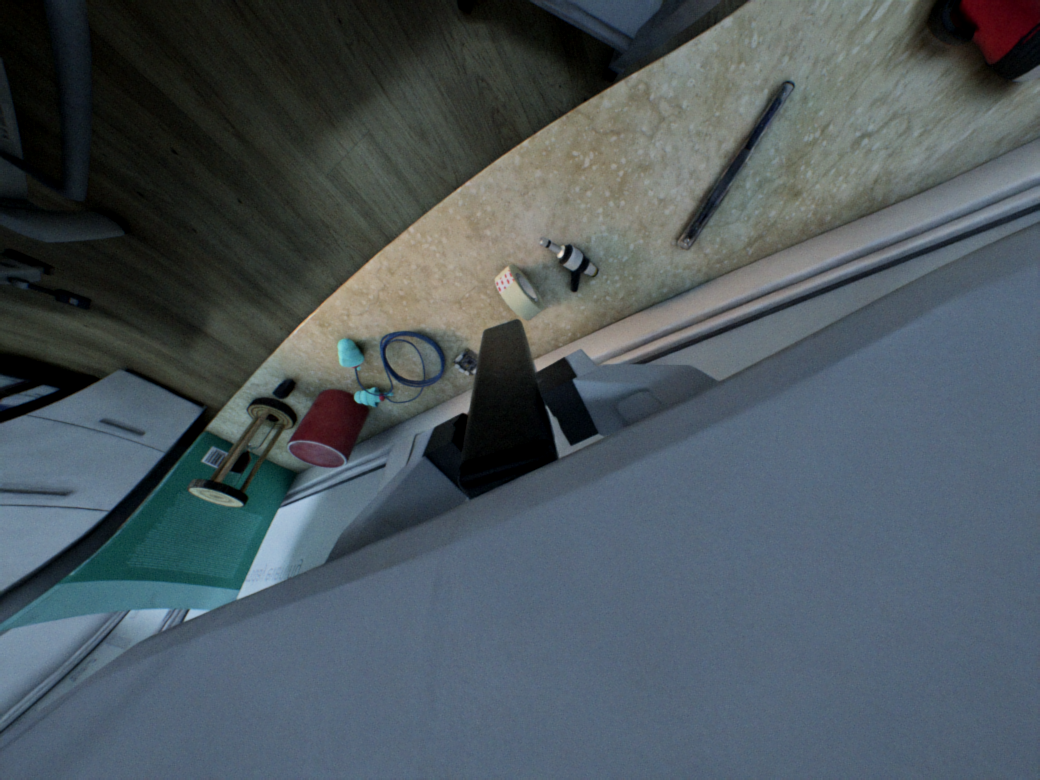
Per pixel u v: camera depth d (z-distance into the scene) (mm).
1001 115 173
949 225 184
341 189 696
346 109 558
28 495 794
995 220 178
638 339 285
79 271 746
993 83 161
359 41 471
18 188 535
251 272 837
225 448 449
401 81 533
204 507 393
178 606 326
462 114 599
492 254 250
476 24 471
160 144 549
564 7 367
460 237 236
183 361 1089
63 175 492
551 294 288
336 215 747
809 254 232
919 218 191
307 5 430
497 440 56
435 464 64
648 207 225
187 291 846
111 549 288
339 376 356
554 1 361
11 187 530
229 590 389
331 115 562
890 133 175
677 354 276
